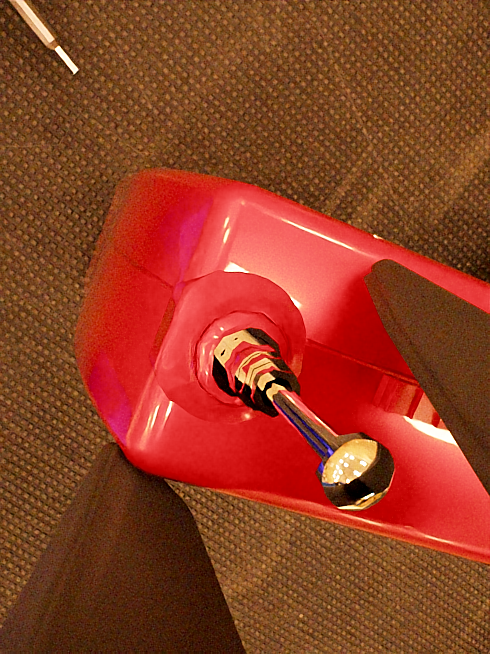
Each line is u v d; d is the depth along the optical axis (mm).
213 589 70
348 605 211
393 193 187
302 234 66
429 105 184
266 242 65
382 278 60
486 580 222
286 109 175
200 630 64
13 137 161
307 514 74
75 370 176
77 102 163
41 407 176
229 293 63
